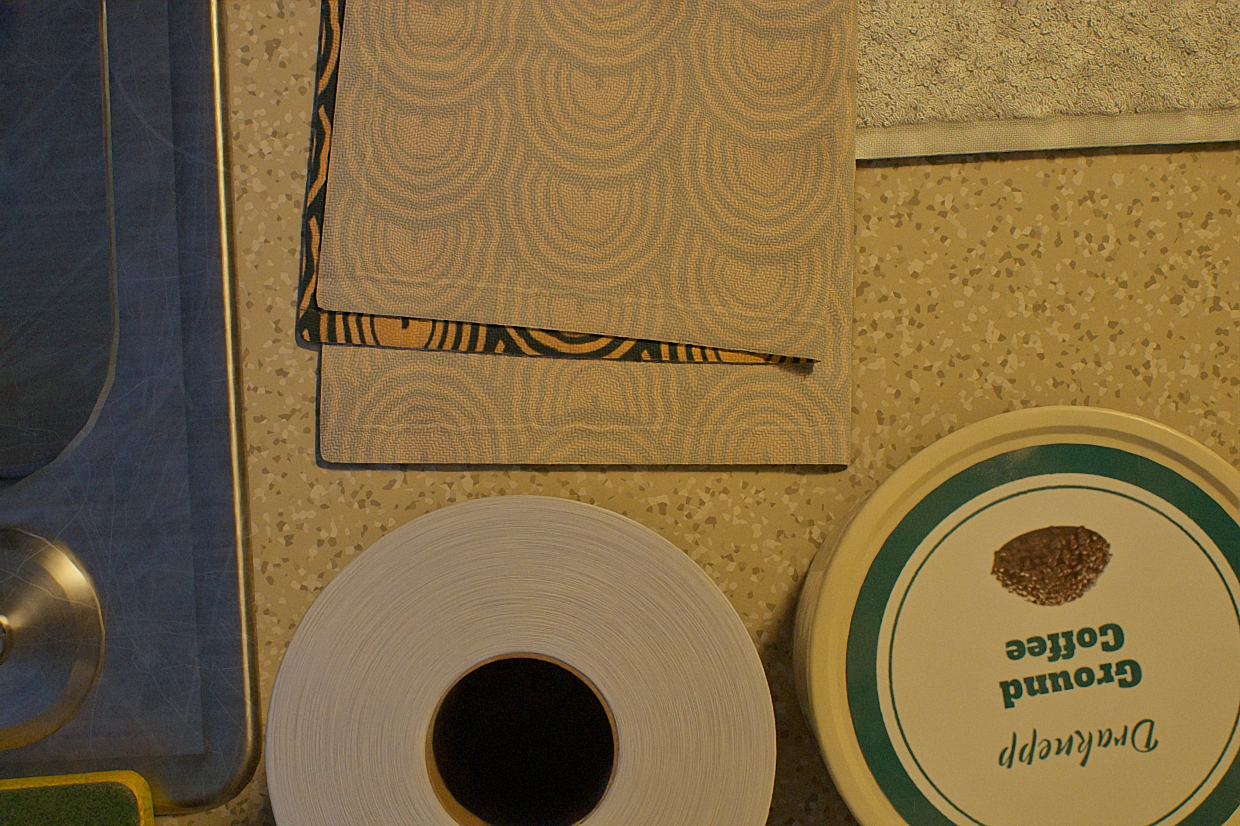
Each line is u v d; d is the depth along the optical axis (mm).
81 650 812
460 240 820
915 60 825
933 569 674
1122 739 672
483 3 822
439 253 821
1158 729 672
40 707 810
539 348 821
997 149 824
